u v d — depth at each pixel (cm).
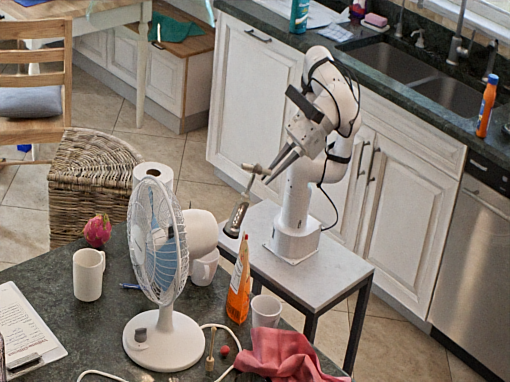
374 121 346.6
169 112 499.3
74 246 238.0
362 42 375.5
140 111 496.1
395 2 385.6
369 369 347.4
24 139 398.4
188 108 493.2
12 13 431.3
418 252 347.3
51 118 403.9
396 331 366.8
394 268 361.9
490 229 311.3
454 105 361.3
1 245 407.2
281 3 402.3
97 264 213.8
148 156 477.7
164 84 496.0
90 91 541.9
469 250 323.3
